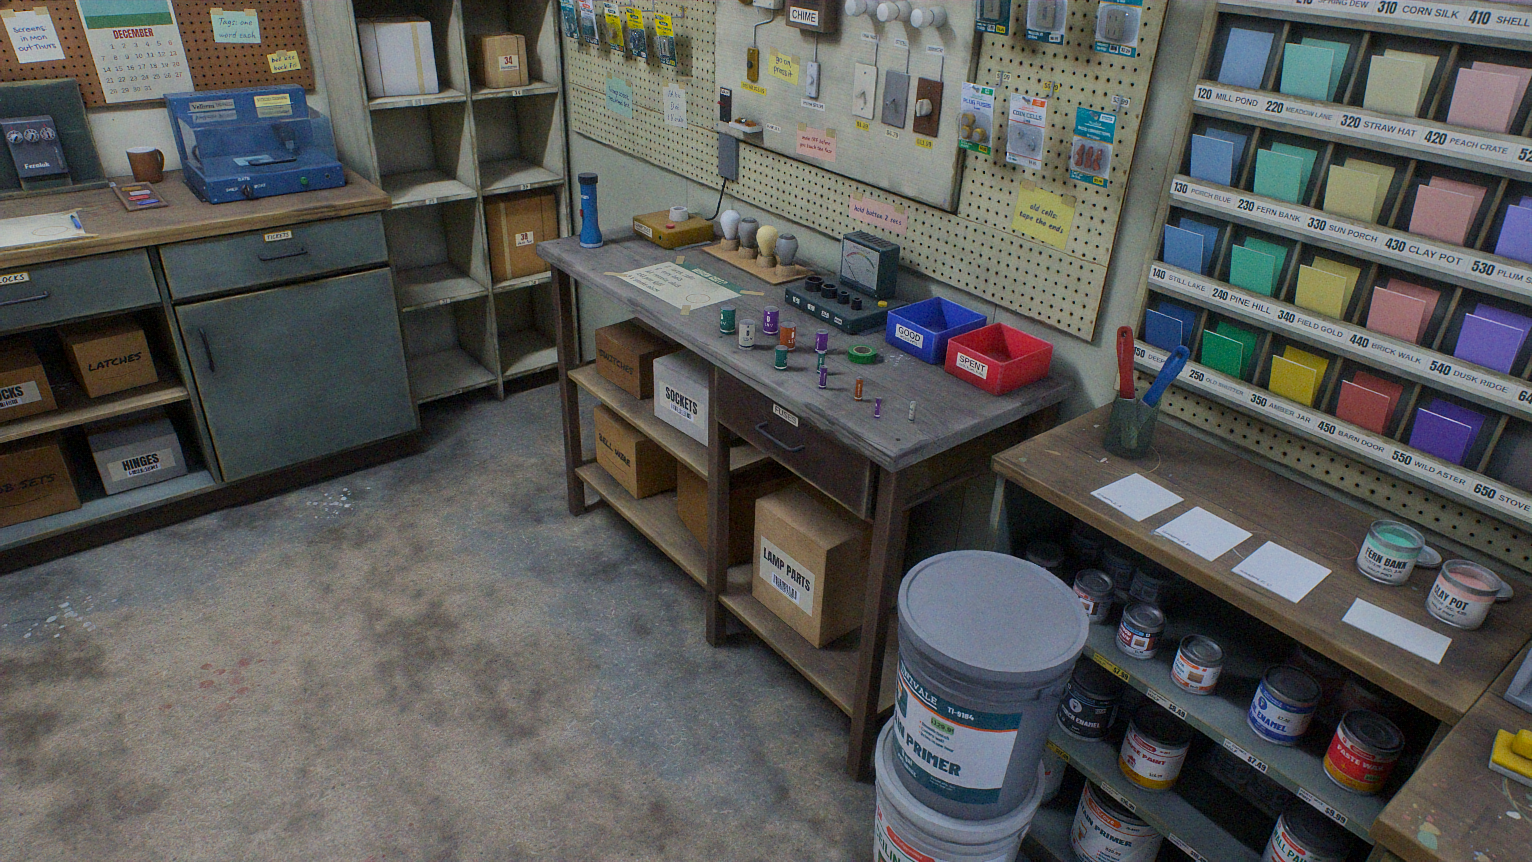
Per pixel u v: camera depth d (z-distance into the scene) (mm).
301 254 2831
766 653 2611
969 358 2012
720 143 2762
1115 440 1850
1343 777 1492
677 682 2505
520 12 3449
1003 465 1767
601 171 3392
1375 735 1474
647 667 2547
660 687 2487
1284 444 1745
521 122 3691
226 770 2209
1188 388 1804
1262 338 1694
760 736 2358
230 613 2665
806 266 2612
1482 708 1269
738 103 2641
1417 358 1489
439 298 3457
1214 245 1713
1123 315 1940
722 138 2748
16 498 2764
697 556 2673
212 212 2745
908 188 2246
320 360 3032
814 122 2428
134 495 2940
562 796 2183
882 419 1886
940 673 1564
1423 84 1402
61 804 2113
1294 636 1416
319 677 2470
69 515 2840
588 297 3747
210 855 2020
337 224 2894
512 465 3378
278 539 2961
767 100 2544
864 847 2099
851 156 2361
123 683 2426
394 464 3354
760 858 2065
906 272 2376
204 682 2440
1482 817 1116
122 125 2970
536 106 3559
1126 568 1876
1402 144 1423
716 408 2222
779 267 2513
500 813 2138
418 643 2592
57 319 2550
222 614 2660
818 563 2257
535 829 2106
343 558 2893
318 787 2178
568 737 2332
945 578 1708
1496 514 1466
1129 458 1793
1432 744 1319
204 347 2805
